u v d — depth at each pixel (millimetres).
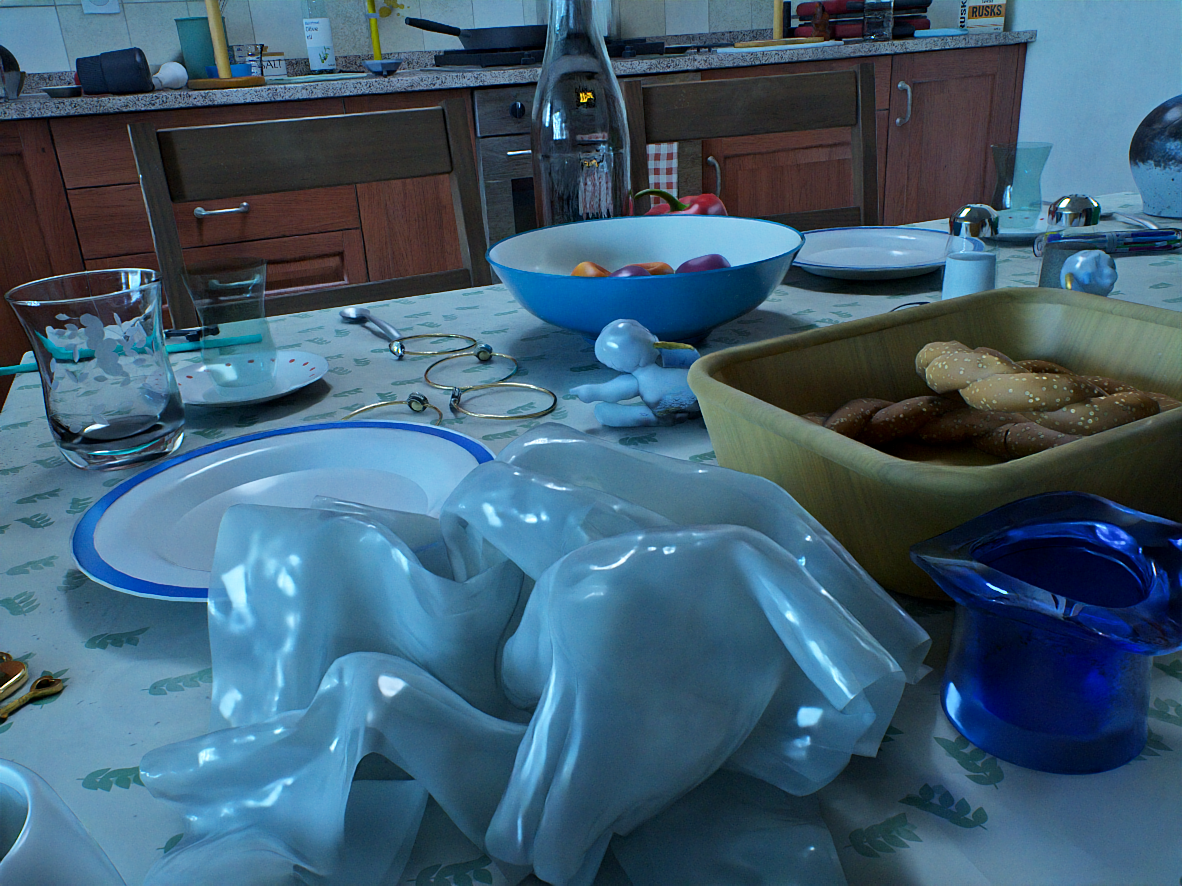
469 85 2362
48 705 368
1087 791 298
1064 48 2841
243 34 2688
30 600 442
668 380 573
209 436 620
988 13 2925
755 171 2753
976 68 2912
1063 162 2915
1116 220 1071
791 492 433
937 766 311
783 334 753
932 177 2979
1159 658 356
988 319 578
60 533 503
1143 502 412
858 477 385
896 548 386
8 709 364
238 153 1153
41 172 2123
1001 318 581
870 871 275
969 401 466
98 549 441
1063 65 2855
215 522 490
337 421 573
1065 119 2882
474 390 673
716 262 736
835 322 775
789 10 3100
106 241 2210
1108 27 2703
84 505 534
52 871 186
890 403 528
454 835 296
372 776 322
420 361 742
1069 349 567
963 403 520
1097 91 2769
